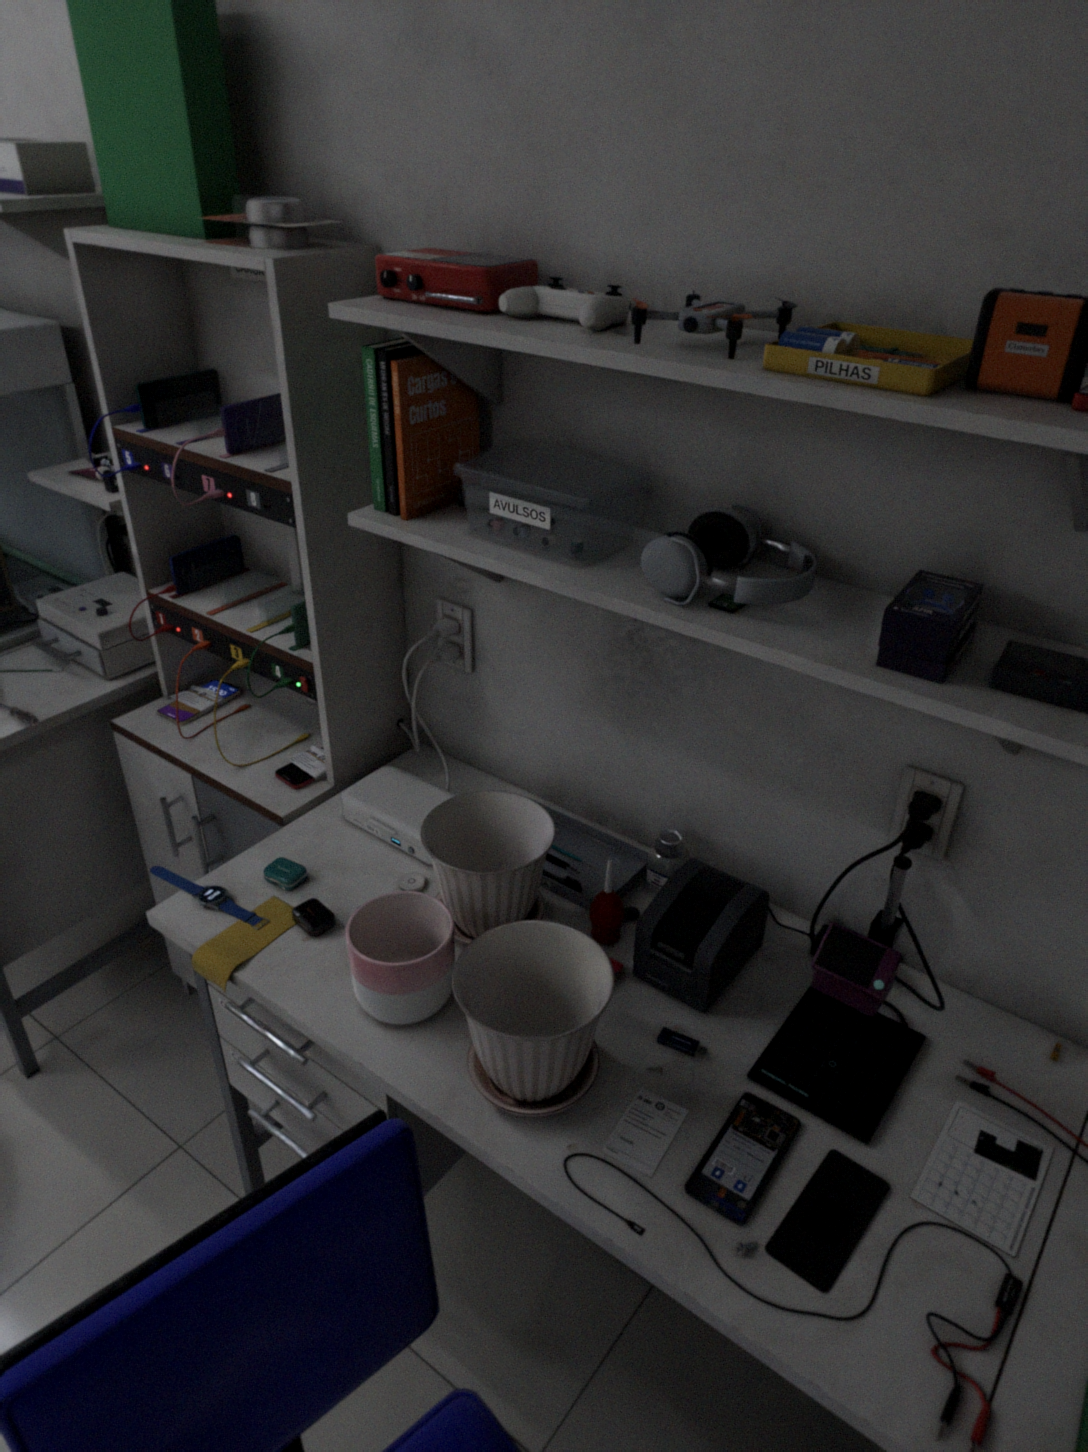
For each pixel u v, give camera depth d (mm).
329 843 1648
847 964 1166
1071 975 1290
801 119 1066
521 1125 1200
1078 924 1255
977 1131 1202
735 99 1097
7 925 2023
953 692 1020
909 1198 1129
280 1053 1519
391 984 1267
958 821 1296
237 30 1475
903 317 1086
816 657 1080
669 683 1491
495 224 1346
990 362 919
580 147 1228
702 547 1165
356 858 1617
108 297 1668
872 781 1349
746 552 1238
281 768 1813
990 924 1331
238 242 1473
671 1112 1218
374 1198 991
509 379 1438
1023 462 1073
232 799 1785
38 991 2111
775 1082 1247
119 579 2167
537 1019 1293
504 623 1648
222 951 1426
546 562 1290
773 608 1184
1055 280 987
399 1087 1243
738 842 1538
